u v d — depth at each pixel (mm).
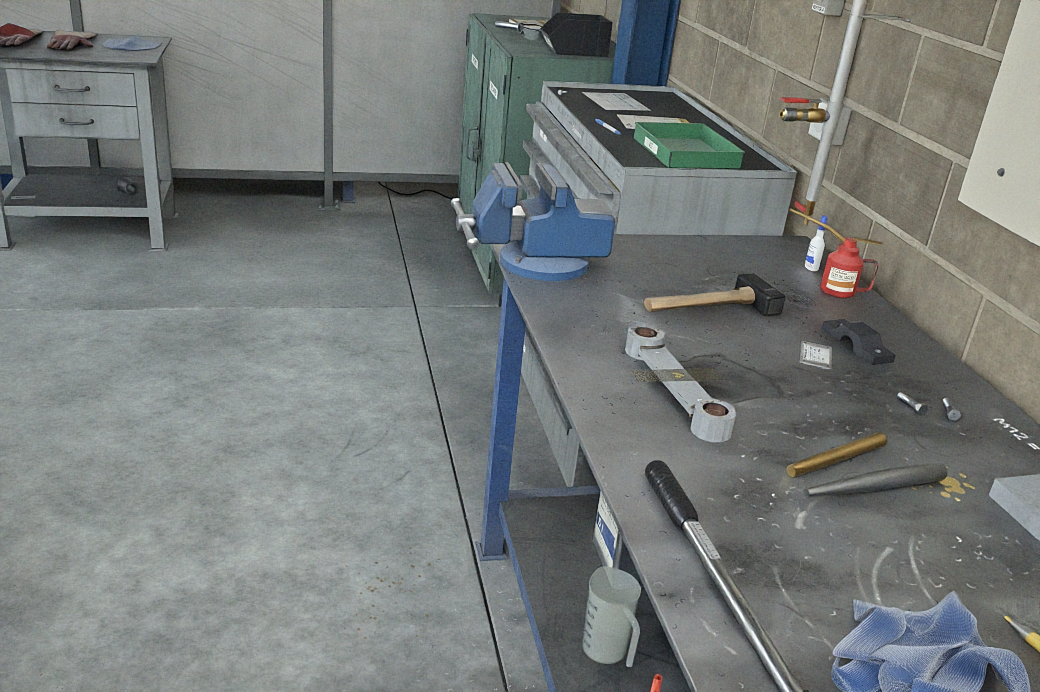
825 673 1045
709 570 1157
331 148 4529
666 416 1500
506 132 3486
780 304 1865
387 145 4595
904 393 1638
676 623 1094
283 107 4412
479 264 3981
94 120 3739
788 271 2093
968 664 1021
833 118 2050
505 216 1891
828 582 1181
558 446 2867
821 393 1611
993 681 1057
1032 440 1534
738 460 1406
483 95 3826
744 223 2413
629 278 1979
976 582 1206
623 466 1366
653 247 2150
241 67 4291
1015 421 1585
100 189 4102
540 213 1914
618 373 1611
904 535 1280
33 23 4038
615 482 1329
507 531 2314
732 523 1270
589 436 1429
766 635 1059
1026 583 1213
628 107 2888
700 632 1084
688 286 1969
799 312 1902
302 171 4566
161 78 4077
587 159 2538
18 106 3658
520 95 3432
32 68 3602
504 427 2294
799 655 1066
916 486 1387
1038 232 1592
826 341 1794
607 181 2382
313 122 4472
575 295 1879
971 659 1018
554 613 2064
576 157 2560
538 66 3395
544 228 1916
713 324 1816
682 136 2609
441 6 4339
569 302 1848
